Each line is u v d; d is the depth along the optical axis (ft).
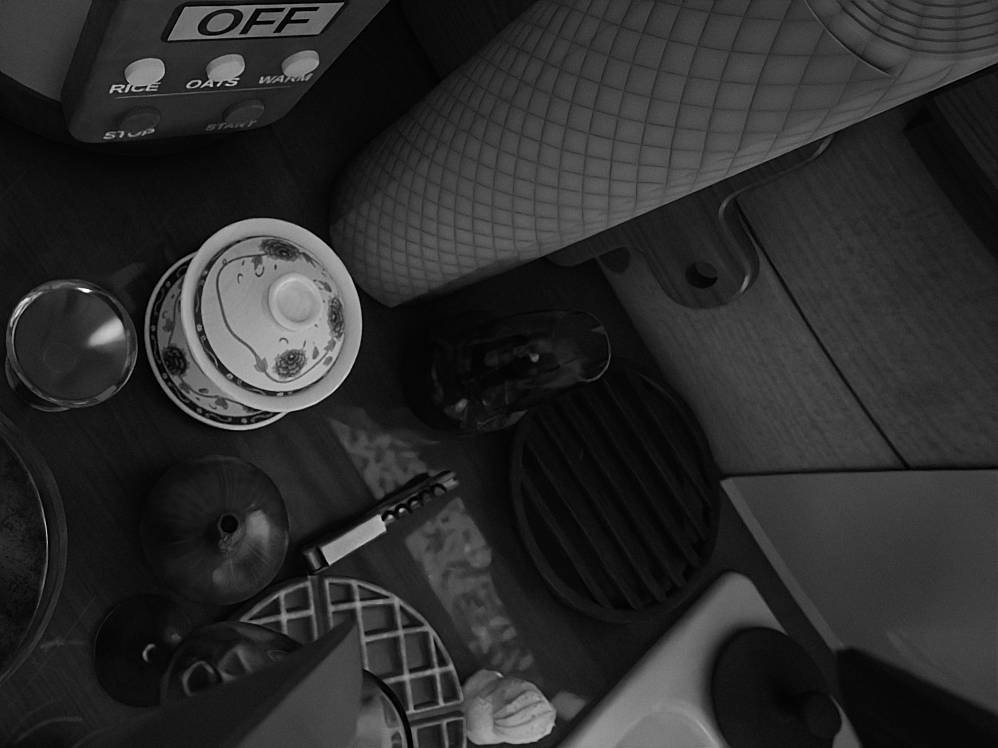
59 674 1.405
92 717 1.414
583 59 1.071
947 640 1.825
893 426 1.650
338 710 0.459
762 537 1.988
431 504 1.704
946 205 1.422
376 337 1.717
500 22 1.695
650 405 1.868
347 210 1.636
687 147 1.040
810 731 1.765
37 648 1.399
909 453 1.660
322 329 1.365
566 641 1.769
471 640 1.690
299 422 1.628
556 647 1.758
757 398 1.821
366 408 1.685
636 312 1.947
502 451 1.784
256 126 1.477
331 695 0.449
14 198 1.496
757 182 1.513
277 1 1.072
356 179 1.611
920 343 1.544
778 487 1.888
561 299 1.900
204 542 1.289
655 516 1.902
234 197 1.650
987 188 1.253
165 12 1.037
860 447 1.715
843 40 0.877
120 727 0.359
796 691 1.867
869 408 1.661
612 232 1.740
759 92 0.942
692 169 1.070
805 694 1.774
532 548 1.702
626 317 1.959
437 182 1.377
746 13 0.902
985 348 1.494
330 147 1.744
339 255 1.700
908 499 1.699
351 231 1.634
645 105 1.029
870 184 1.467
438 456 1.727
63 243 1.515
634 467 1.827
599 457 1.797
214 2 1.039
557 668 1.752
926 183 1.422
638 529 1.819
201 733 0.346
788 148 1.046
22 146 1.515
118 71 1.158
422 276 1.566
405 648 1.593
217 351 1.338
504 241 1.364
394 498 1.648
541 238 1.320
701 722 1.829
